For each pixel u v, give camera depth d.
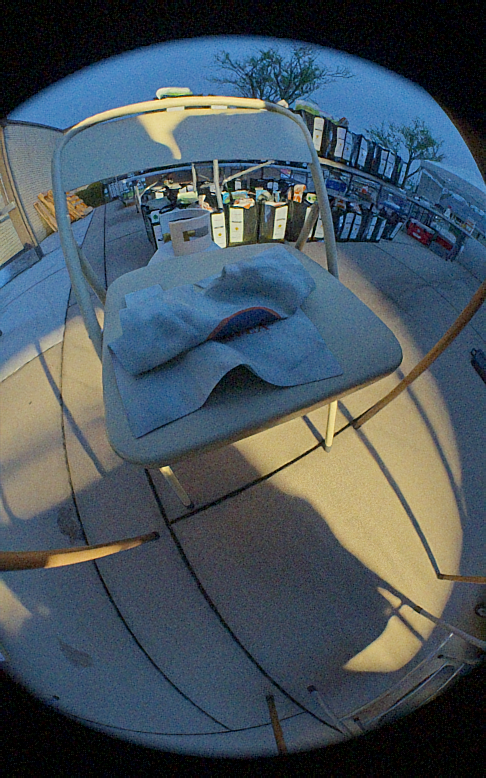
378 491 0.544
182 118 0.140
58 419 0.666
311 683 0.212
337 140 0.620
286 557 0.470
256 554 0.477
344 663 0.244
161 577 0.437
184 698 0.178
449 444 0.597
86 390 0.730
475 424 0.629
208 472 0.592
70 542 0.456
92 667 0.194
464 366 0.808
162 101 0.094
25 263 1.615
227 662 0.291
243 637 0.344
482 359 0.786
